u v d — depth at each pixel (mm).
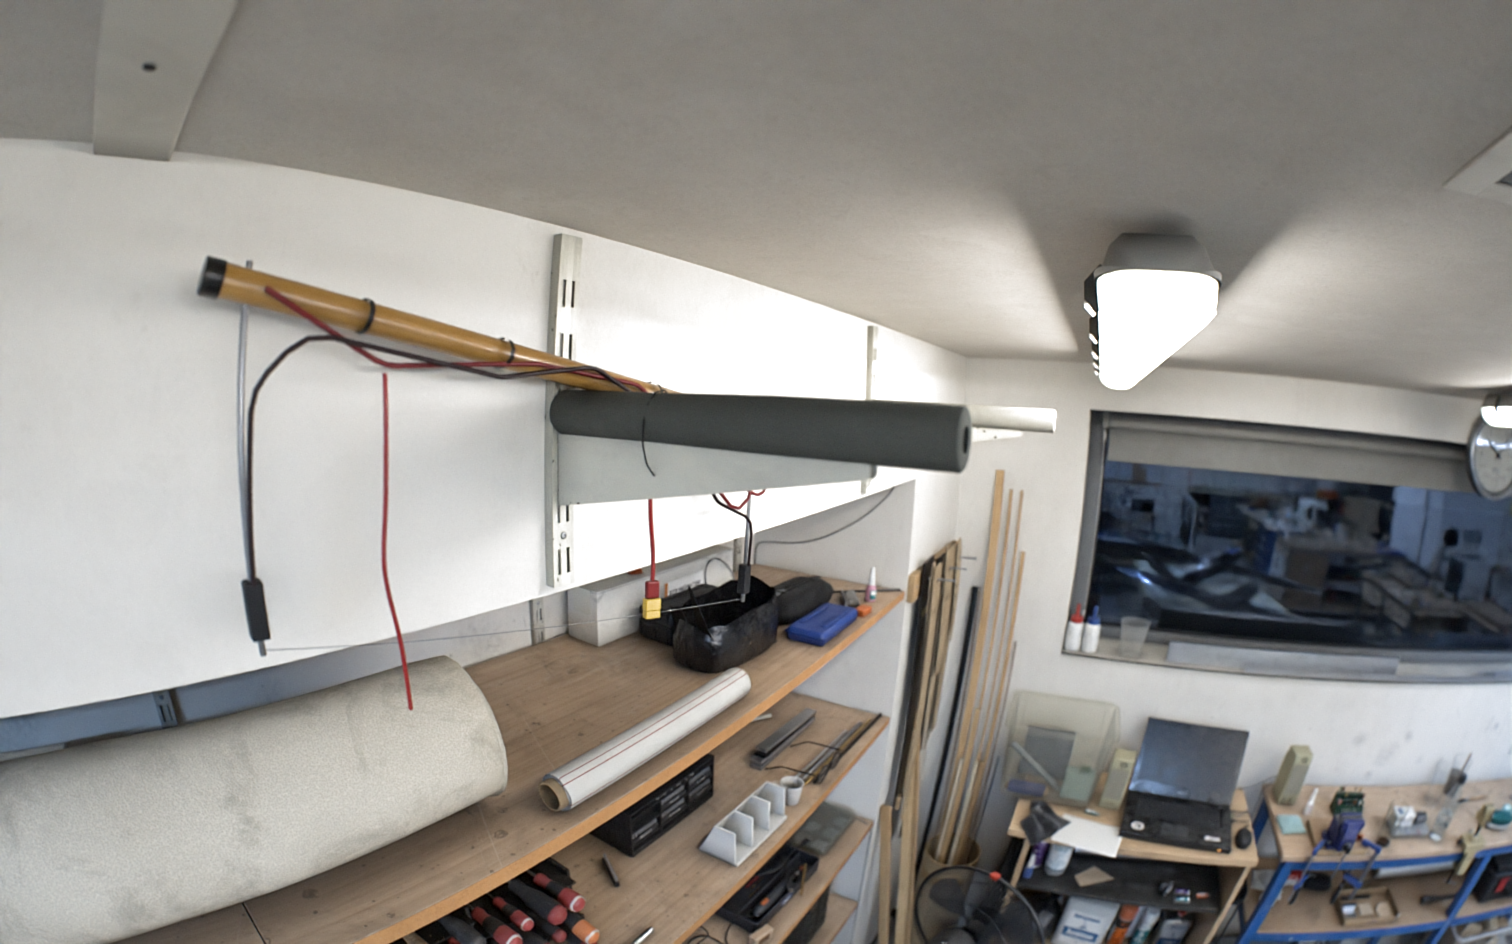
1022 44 205
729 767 1341
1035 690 1878
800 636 1208
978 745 1987
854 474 404
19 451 178
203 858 285
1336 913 892
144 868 234
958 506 2017
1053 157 318
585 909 835
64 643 198
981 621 1936
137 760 289
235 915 320
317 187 343
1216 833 1212
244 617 320
